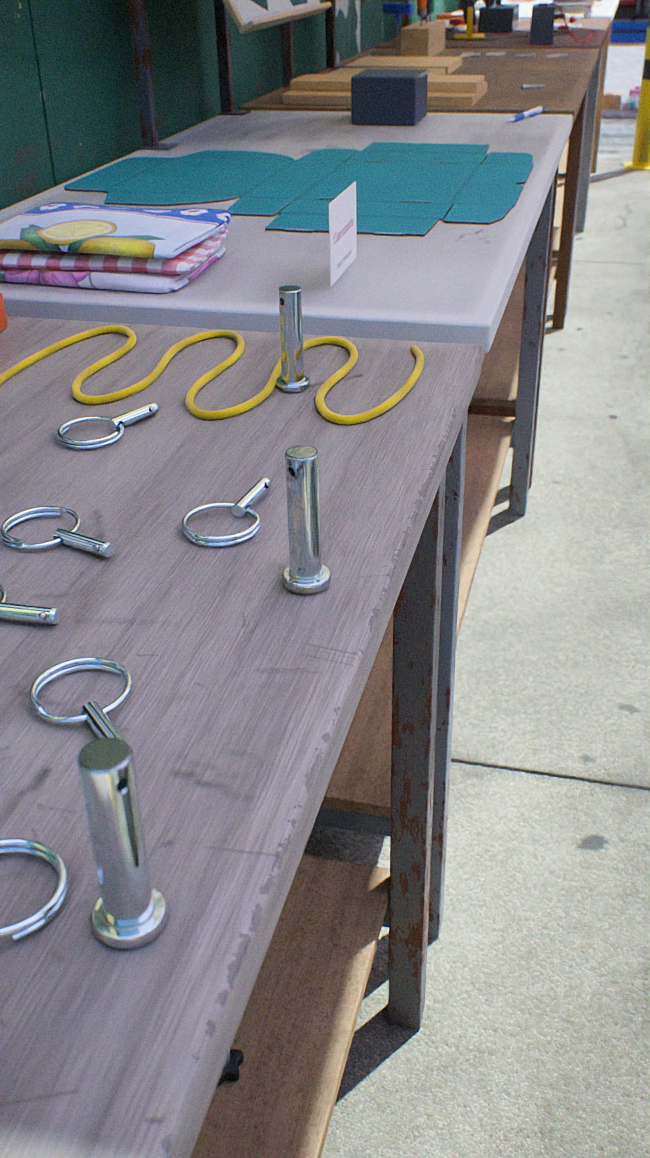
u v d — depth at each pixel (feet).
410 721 3.197
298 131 5.853
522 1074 3.741
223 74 6.367
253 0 5.219
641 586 6.499
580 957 4.161
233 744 1.413
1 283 3.354
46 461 2.197
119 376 2.617
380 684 4.602
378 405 2.422
